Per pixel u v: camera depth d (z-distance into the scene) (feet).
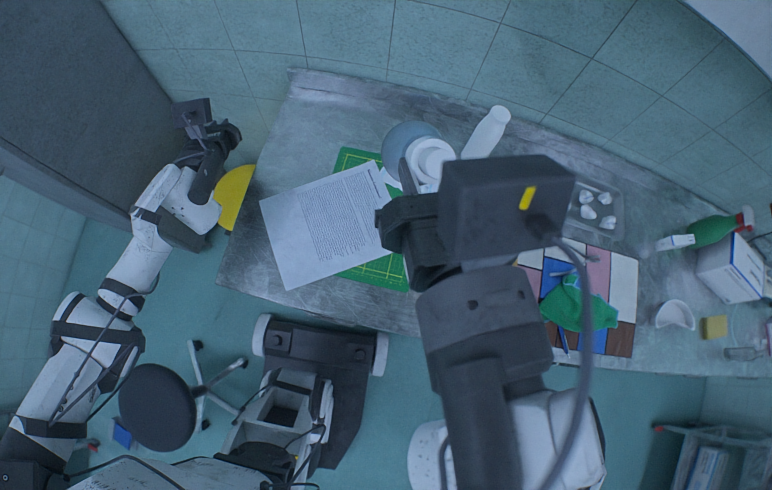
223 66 2.506
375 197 2.275
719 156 1.621
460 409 0.458
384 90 2.374
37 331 4.205
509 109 2.254
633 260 2.181
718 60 0.997
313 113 2.477
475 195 0.446
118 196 2.776
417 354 4.778
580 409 0.219
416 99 2.384
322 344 4.211
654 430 4.231
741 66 0.910
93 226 5.257
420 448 0.593
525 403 0.500
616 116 1.862
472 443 0.422
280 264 2.148
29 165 1.656
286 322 4.612
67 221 4.787
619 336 2.012
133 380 2.915
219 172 1.772
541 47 1.606
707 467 2.760
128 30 2.073
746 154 1.414
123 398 2.849
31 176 2.144
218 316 4.881
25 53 1.262
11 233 3.478
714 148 1.588
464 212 0.462
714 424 3.494
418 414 4.521
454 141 2.426
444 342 0.613
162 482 0.773
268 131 3.536
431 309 0.666
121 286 1.248
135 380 2.915
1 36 1.012
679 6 0.893
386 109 2.496
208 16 1.925
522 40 1.612
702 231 2.036
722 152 1.567
